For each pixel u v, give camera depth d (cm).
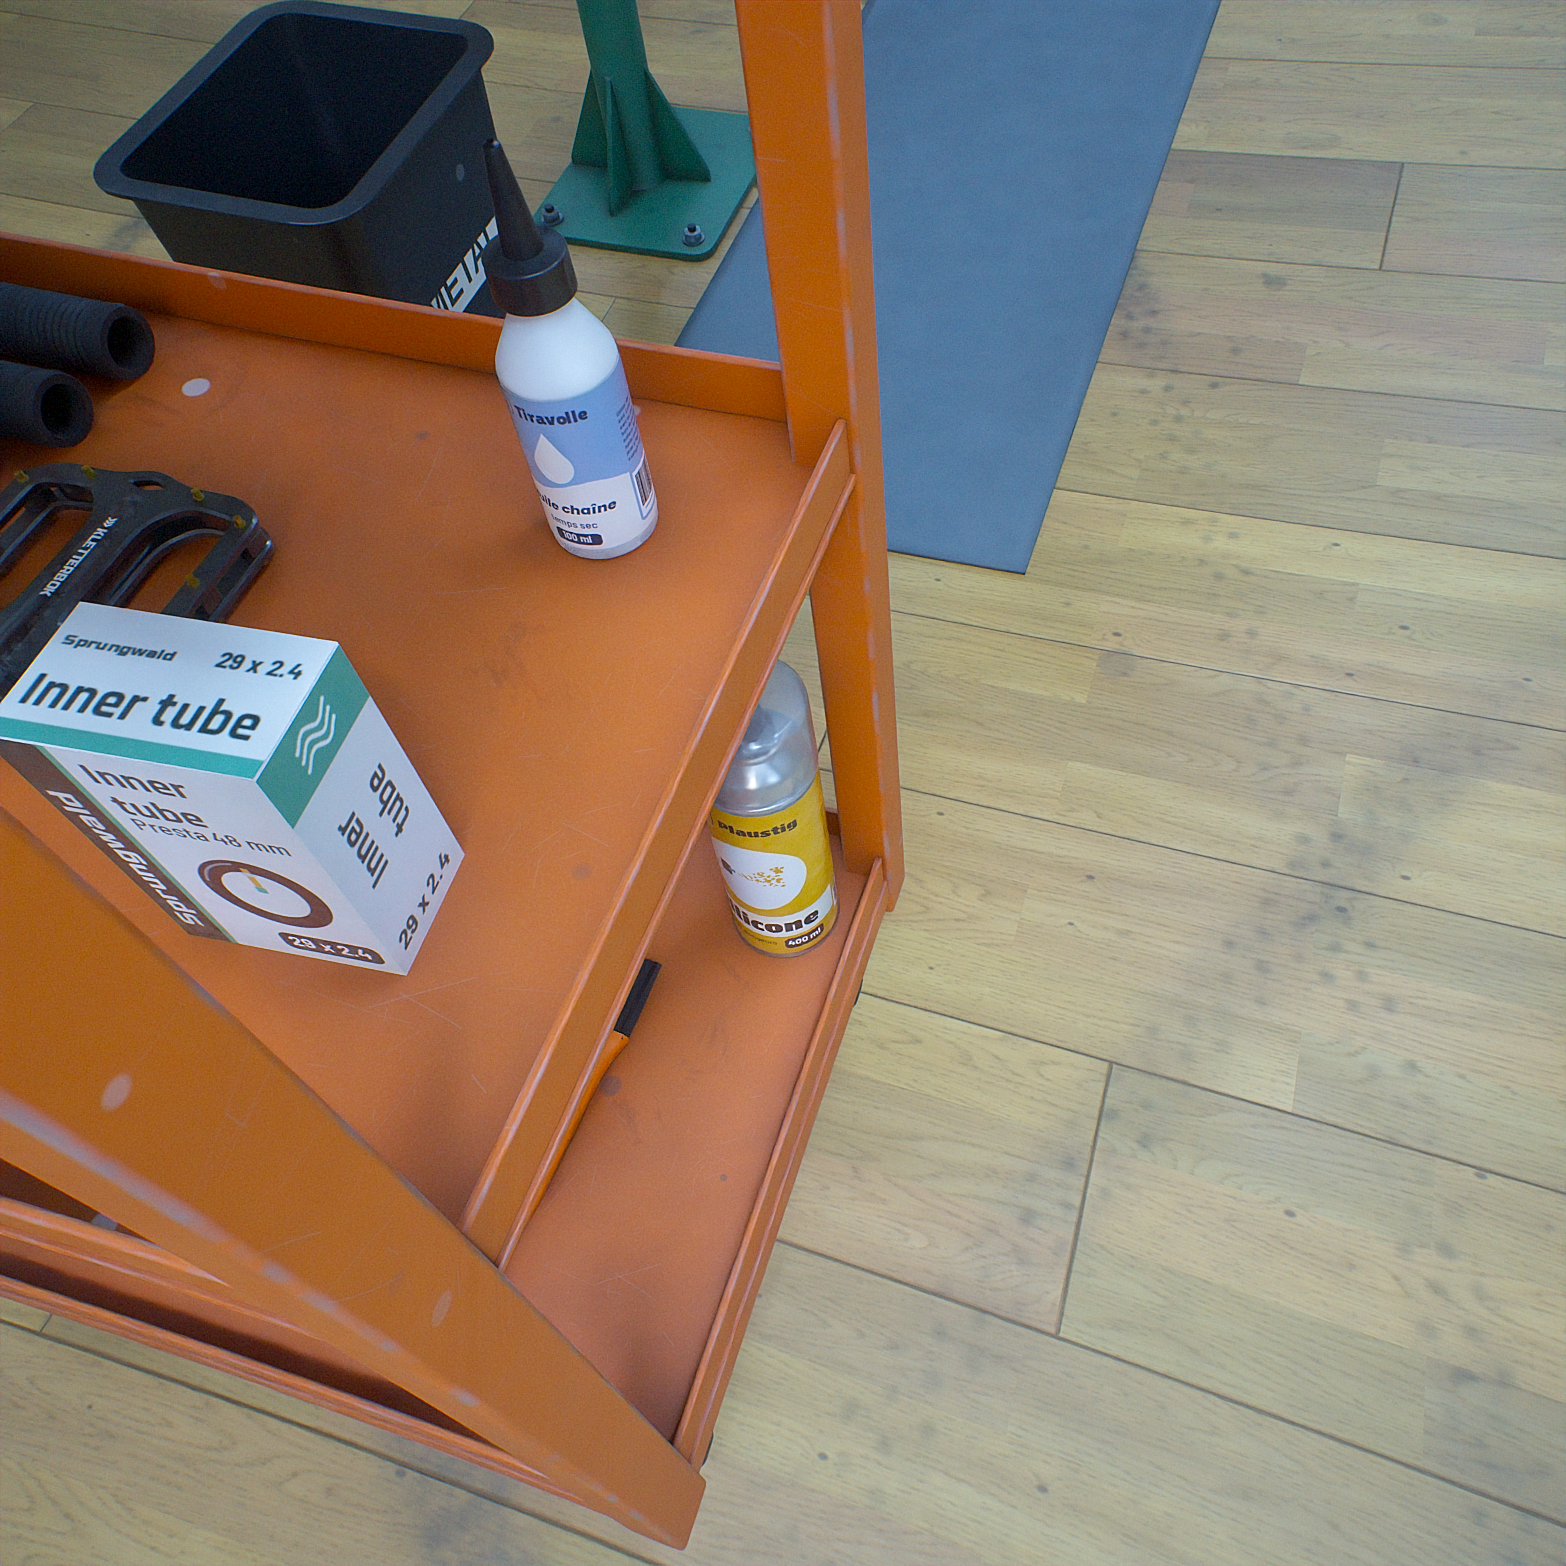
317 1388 64.3
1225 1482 76.1
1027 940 95.6
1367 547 113.9
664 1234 69.3
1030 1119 88.2
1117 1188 85.3
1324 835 98.4
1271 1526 74.9
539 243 42.6
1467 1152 85.0
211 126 104.2
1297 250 137.1
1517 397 122.1
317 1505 79.8
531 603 50.7
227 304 60.9
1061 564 116.2
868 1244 84.7
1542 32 153.2
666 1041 75.4
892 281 140.4
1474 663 106.0
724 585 50.3
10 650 48.6
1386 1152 85.3
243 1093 23.5
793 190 43.9
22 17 187.7
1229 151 147.7
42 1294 68.2
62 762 34.9
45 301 59.0
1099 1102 88.5
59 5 188.9
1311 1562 73.9
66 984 19.1
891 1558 75.4
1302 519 116.4
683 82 166.8
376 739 37.9
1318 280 134.1
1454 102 147.9
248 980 42.4
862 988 94.6
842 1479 77.7
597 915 42.5
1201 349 130.2
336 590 52.0
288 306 59.7
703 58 169.4
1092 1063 90.0
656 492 53.6
